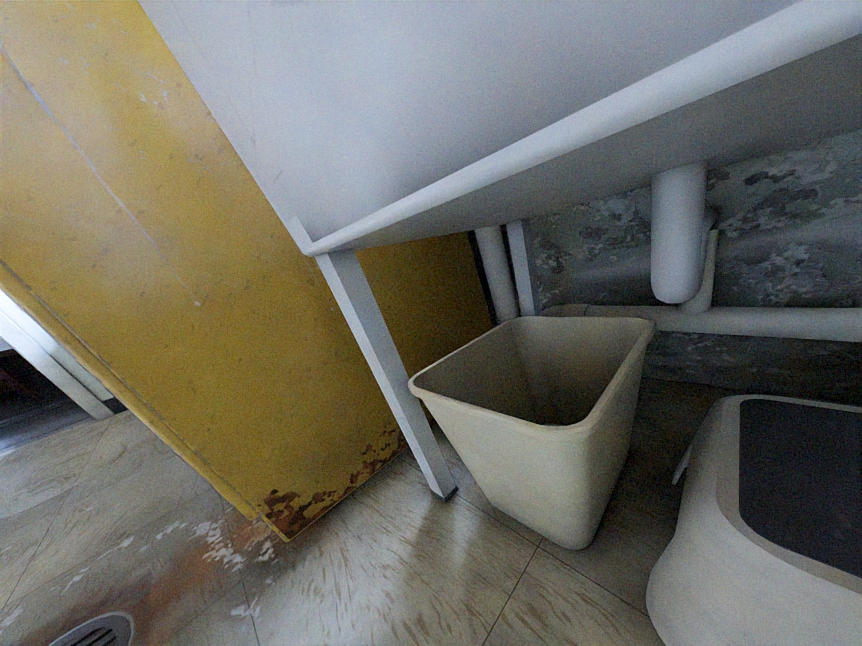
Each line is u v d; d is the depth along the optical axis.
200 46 0.176
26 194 0.236
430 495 0.470
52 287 0.249
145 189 0.282
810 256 0.405
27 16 0.228
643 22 0.066
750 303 0.473
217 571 0.423
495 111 0.096
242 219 0.340
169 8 0.173
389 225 0.176
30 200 0.237
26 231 0.237
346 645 0.305
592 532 0.333
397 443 0.543
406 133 0.122
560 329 0.462
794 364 0.478
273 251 0.366
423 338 0.565
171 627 0.362
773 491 0.205
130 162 0.274
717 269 0.477
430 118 0.112
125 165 0.272
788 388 0.500
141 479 0.713
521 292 0.573
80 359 0.264
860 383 0.440
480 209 0.202
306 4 0.116
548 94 0.085
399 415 0.374
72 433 1.166
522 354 0.517
